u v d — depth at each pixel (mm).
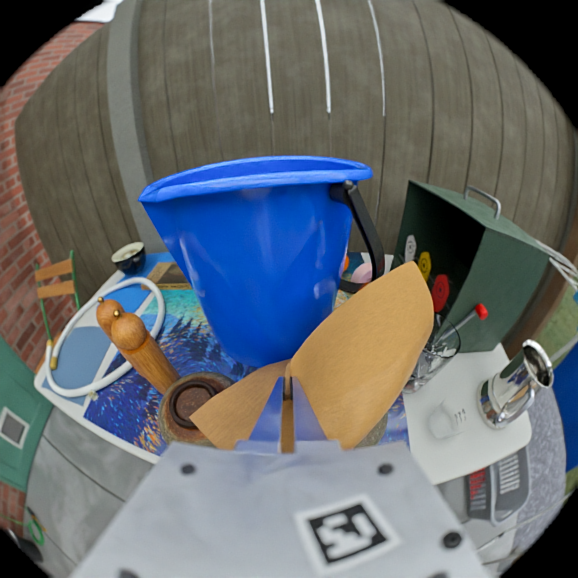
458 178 398
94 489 555
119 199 589
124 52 174
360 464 64
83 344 375
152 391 297
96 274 862
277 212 157
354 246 630
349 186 138
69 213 622
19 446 442
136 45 177
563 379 180
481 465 151
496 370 257
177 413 203
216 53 263
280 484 58
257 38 229
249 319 244
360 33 174
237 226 164
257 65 297
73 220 648
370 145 417
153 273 532
